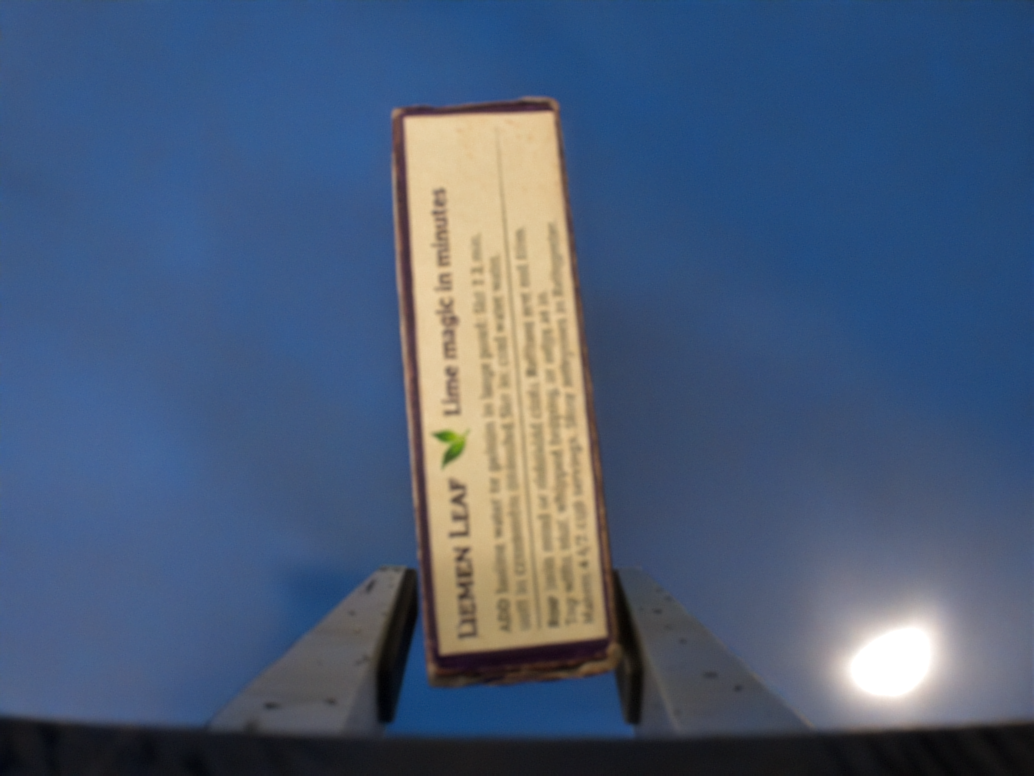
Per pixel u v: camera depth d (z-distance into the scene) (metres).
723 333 0.201
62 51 0.198
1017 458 0.203
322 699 0.093
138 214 0.192
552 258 0.123
